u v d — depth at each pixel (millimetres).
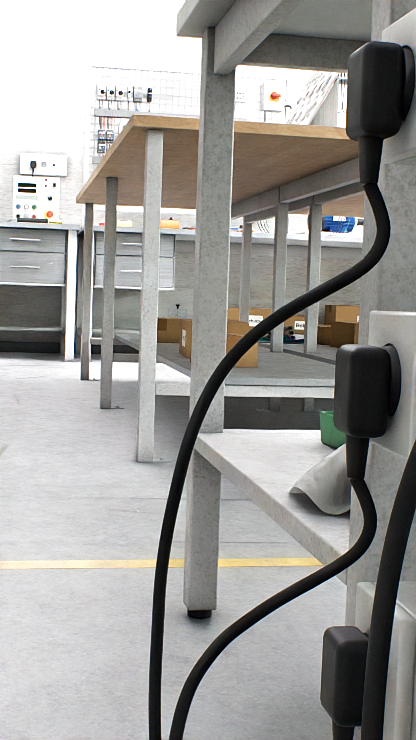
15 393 4328
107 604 1474
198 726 1068
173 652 1287
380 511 710
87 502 2174
